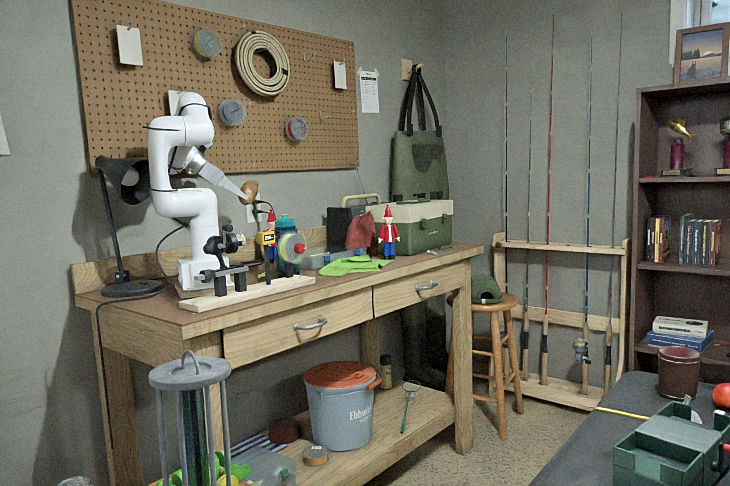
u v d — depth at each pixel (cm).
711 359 214.7
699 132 231.5
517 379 268.2
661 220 226.7
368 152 265.2
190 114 152.4
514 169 291.2
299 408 241.1
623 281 251.7
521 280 297.2
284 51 211.6
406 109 277.5
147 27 176.6
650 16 240.4
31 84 154.9
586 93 262.2
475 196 308.5
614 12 249.6
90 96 164.7
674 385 118.2
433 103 286.5
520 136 286.6
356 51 254.5
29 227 156.8
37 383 160.9
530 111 281.3
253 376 220.8
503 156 294.3
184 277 155.5
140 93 176.2
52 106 159.3
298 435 211.6
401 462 233.0
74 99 163.7
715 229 214.7
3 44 149.3
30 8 153.6
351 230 214.1
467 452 238.8
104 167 158.9
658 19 238.6
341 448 200.2
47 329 162.0
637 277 230.2
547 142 277.7
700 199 234.5
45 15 156.5
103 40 166.5
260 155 213.6
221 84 198.5
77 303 164.4
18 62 152.2
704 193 233.3
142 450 186.9
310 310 159.6
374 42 263.6
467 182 310.6
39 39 155.8
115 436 173.5
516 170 290.6
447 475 221.8
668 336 227.5
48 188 159.9
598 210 265.9
